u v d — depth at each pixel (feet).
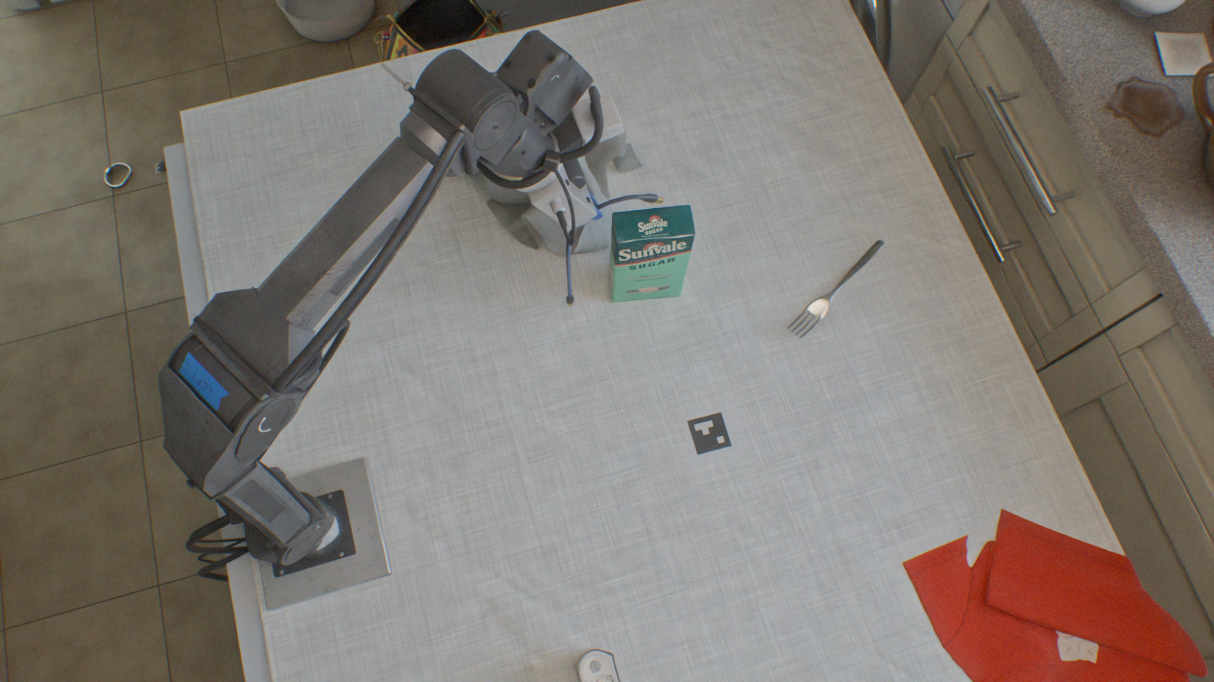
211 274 3.622
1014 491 3.368
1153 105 3.277
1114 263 3.465
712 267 3.679
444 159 1.903
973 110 4.077
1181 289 3.032
